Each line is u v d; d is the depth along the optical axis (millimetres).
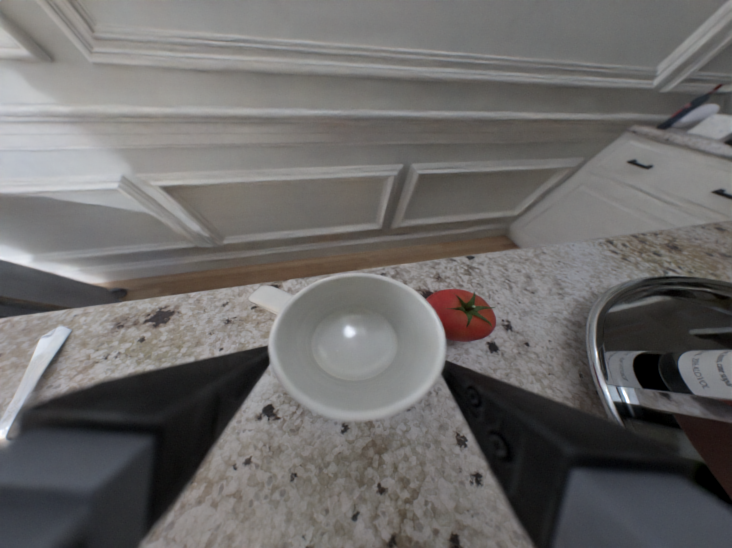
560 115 710
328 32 442
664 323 186
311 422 127
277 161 693
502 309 191
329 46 456
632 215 902
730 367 127
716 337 179
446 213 1200
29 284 669
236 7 389
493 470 53
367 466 115
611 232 980
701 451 95
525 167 934
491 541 99
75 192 648
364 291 127
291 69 469
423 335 102
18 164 554
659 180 811
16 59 383
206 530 97
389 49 480
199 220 848
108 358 145
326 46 455
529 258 241
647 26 545
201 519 99
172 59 421
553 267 233
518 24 491
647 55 612
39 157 549
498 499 109
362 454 118
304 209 934
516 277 219
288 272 1255
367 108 596
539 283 215
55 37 380
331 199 909
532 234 1353
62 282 816
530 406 52
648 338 175
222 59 438
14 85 424
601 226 1009
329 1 404
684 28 566
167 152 600
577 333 178
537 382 149
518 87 624
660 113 825
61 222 747
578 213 1085
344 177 781
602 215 996
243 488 107
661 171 801
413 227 1274
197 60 429
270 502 104
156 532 96
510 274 222
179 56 421
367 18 434
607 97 714
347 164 758
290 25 422
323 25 431
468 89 602
